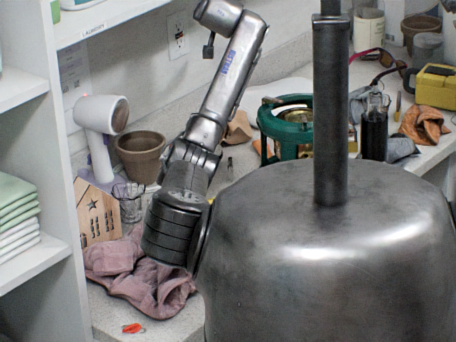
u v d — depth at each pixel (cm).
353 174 176.1
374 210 164.6
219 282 166.6
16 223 191.5
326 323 158.8
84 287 202.8
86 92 245.0
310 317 158.8
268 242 159.7
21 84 180.2
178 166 201.5
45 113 186.1
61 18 210.6
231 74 222.7
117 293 211.7
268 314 160.8
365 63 306.2
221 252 165.5
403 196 168.5
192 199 177.8
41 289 210.5
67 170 190.4
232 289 164.0
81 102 231.4
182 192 180.6
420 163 256.1
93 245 215.6
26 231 194.3
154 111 265.1
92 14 211.7
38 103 186.2
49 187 194.4
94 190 224.7
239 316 164.1
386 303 158.4
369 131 238.1
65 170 190.0
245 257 161.2
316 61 157.9
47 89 181.8
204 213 173.8
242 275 161.8
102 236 230.6
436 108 280.3
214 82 221.6
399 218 162.3
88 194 224.1
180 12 261.8
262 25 227.1
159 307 204.4
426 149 261.8
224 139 270.5
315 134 163.0
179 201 175.2
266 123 234.8
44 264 193.5
